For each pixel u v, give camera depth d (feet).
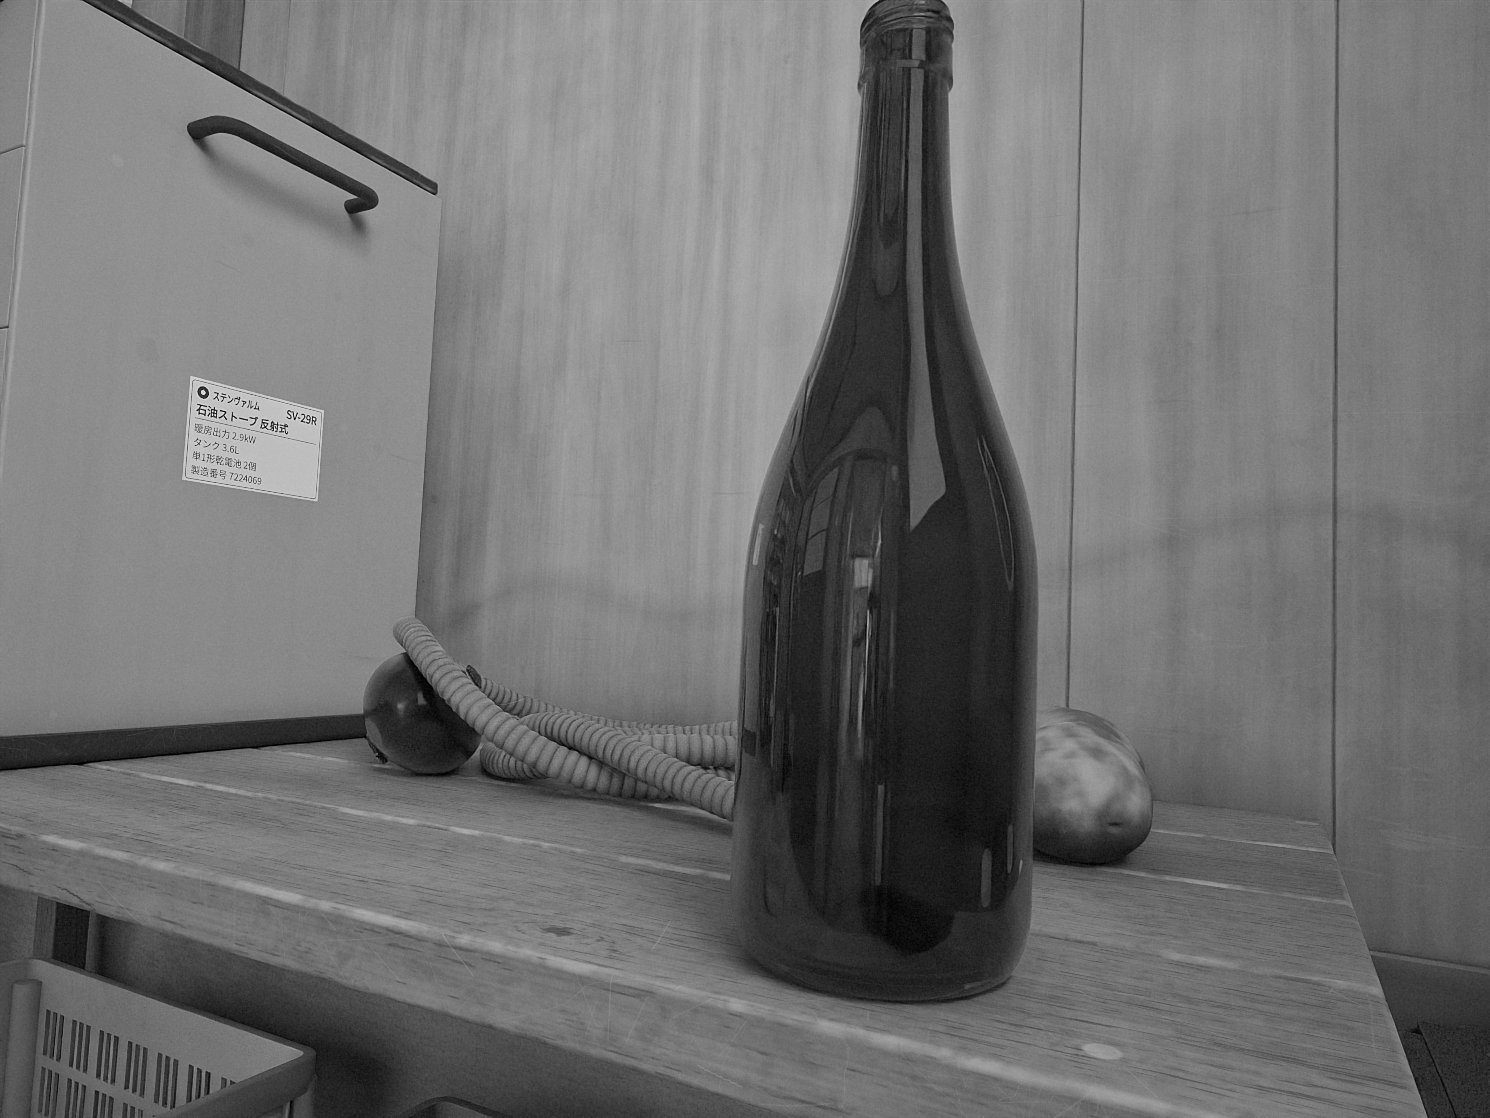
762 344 2.615
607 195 2.894
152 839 1.317
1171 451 2.129
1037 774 1.397
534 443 2.949
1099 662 2.163
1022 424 2.281
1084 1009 0.847
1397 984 1.855
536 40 3.070
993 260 2.343
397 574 2.660
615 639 2.760
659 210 2.804
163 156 2.088
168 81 2.096
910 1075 0.757
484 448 3.039
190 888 1.167
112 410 2.000
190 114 2.140
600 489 2.824
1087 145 2.262
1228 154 2.122
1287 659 1.998
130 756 1.991
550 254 2.977
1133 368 2.178
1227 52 2.139
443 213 3.199
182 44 2.123
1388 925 1.885
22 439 1.856
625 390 2.810
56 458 1.908
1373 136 1.999
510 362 3.018
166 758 2.027
